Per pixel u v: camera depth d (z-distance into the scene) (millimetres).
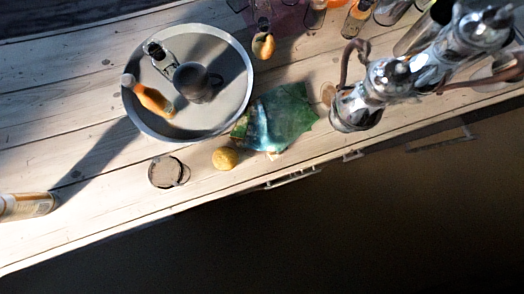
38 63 650
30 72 643
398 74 353
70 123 606
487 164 1539
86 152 586
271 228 1459
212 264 1412
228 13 685
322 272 1392
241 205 1497
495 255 1409
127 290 1387
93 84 633
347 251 1418
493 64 589
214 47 639
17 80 638
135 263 1422
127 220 543
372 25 666
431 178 1521
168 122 586
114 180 567
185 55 634
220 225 1468
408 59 501
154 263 1419
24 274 1425
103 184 565
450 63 437
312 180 1530
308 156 574
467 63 533
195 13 687
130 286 1392
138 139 592
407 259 1404
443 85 491
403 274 1384
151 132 573
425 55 466
